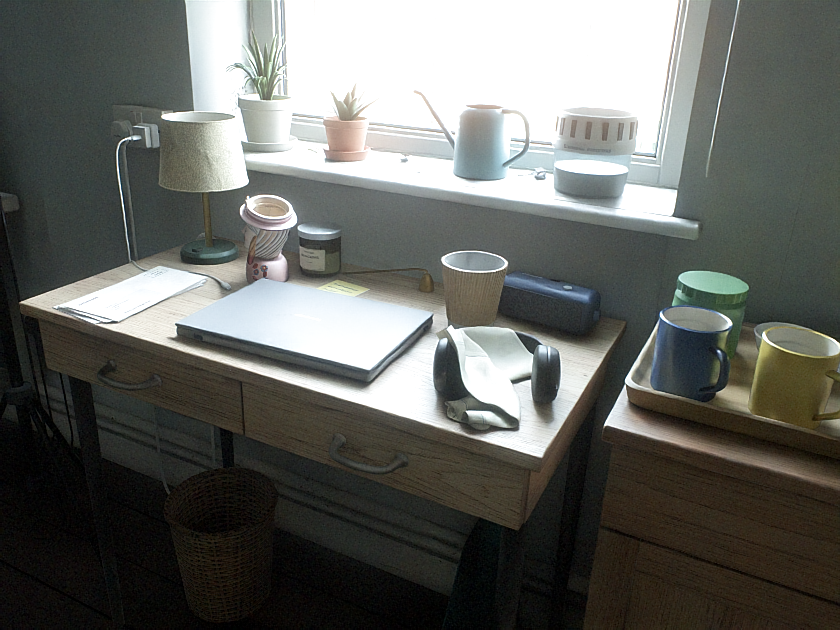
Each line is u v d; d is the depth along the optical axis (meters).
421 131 1.528
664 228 1.116
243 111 1.493
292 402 1.005
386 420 0.920
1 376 2.168
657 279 1.192
